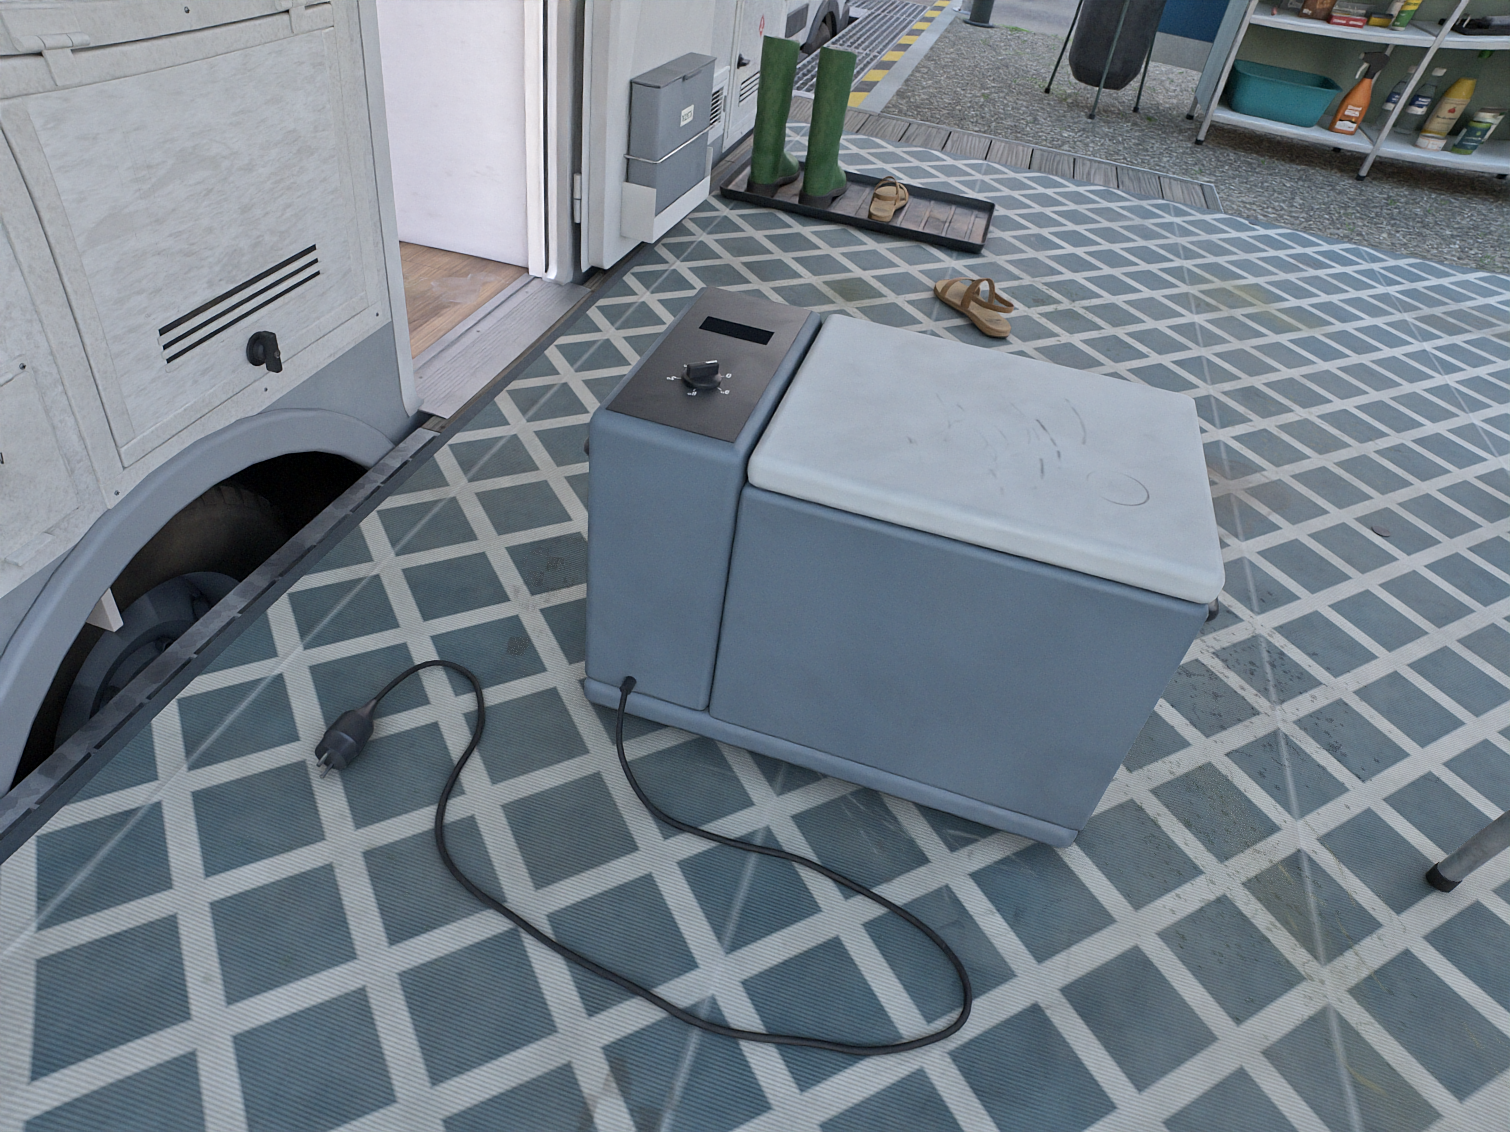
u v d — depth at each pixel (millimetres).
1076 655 854
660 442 845
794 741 1028
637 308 1934
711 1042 833
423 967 852
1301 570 1500
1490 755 1228
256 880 896
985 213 2641
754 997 868
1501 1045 921
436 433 1507
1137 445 920
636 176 1950
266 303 1139
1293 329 2281
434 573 1251
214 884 887
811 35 4034
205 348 1059
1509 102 3687
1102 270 2421
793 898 949
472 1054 801
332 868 915
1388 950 983
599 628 1008
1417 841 1102
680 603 953
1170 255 2577
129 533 1010
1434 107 3635
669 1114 784
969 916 958
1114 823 1071
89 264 888
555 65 1732
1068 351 2022
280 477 2384
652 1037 830
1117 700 871
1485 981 971
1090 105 3915
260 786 974
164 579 1287
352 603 1191
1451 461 1858
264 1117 743
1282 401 1964
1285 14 3469
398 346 1446
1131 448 914
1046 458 881
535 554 1305
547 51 1711
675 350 959
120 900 862
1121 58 3635
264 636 1131
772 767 1070
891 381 963
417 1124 754
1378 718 1257
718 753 1076
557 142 1817
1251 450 1783
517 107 1821
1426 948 991
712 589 930
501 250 2010
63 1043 767
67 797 935
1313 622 1400
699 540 897
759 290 2076
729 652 975
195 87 948
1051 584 817
